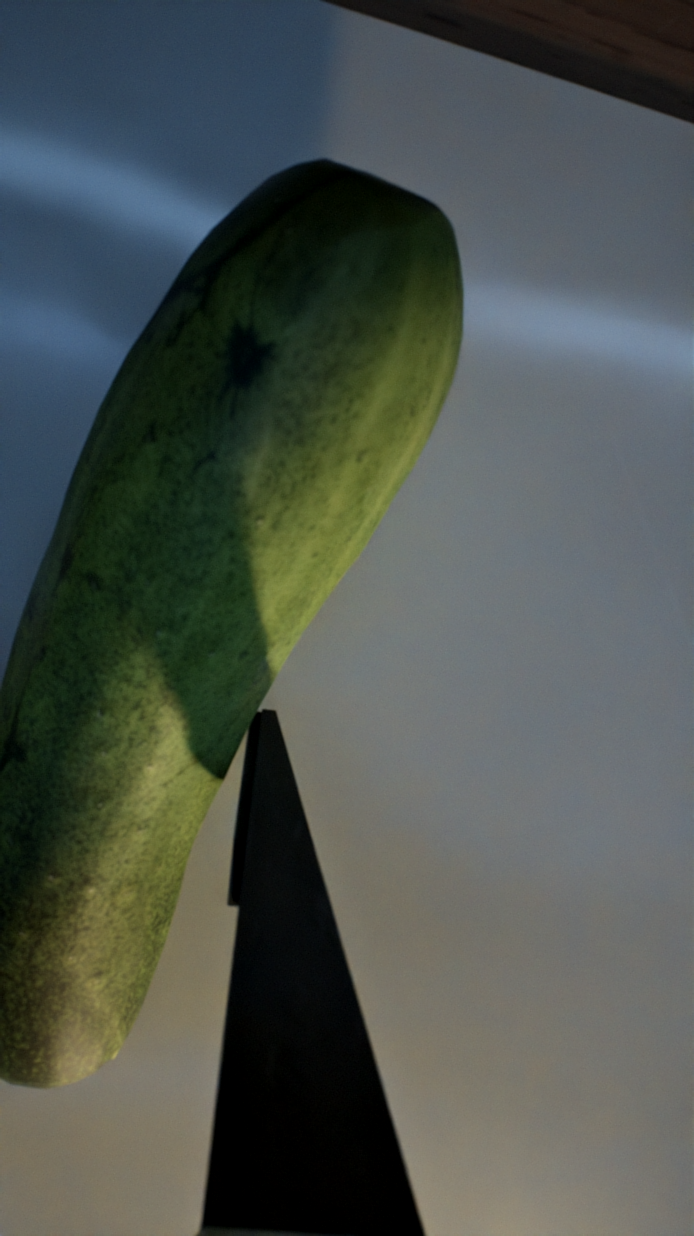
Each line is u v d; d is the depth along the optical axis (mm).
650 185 171
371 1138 117
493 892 211
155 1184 231
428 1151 231
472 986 218
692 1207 240
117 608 145
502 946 215
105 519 143
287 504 139
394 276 132
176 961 213
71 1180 230
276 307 131
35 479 182
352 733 199
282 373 132
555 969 218
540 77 165
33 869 160
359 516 149
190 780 164
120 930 170
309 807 204
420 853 208
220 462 135
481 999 219
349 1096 121
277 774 167
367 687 196
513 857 209
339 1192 112
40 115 164
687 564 191
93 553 145
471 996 219
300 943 139
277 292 131
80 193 168
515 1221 239
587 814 206
